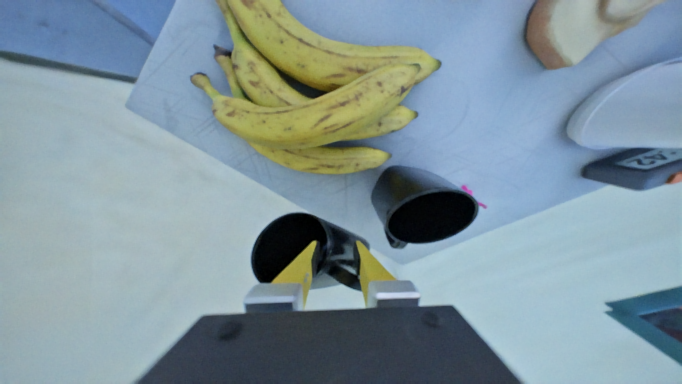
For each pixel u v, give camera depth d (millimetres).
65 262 134
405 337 51
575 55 132
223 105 123
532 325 267
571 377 207
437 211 203
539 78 164
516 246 380
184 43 134
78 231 149
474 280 381
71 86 234
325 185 230
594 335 222
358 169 184
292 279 84
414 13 131
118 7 612
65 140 183
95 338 121
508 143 206
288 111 115
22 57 216
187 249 196
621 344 205
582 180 252
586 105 176
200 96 157
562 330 243
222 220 252
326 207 256
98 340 121
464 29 139
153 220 193
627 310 221
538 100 177
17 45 657
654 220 277
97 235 155
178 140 300
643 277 236
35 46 661
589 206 354
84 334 119
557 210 388
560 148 215
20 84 193
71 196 158
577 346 223
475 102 175
